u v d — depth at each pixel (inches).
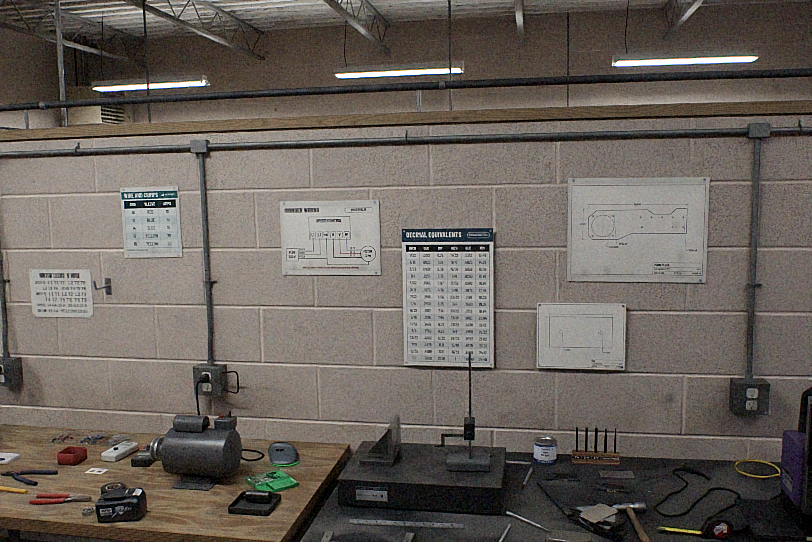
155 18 299.68
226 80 335.81
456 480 77.31
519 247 90.96
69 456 91.09
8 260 104.61
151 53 340.92
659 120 85.88
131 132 98.03
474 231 91.11
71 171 100.91
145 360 102.59
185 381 101.78
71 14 283.48
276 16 300.13
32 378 106.40
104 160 99.73
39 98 311.68
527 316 91.77
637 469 87.03
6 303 105.72
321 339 97.24
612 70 304.32
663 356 89.32
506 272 91.57
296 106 331.31
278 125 94.12
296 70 329.16
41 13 283.47
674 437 90.31
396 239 93.59
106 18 295.37
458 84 92.04
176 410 102.63
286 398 99.24
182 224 98.79
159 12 237.13
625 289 89.14
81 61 331.87
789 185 84.11
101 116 311.48
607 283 89.45
